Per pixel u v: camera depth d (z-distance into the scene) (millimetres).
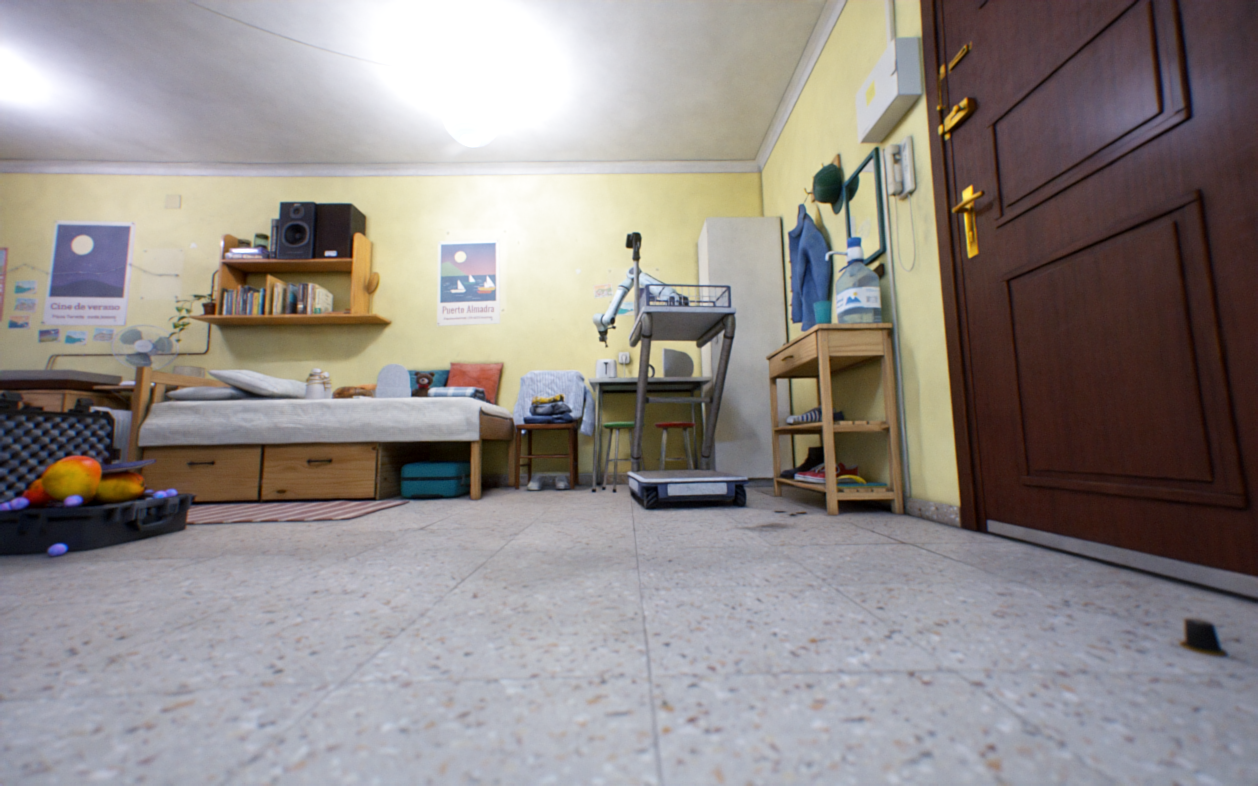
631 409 3858
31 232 3961
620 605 929
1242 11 948
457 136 2947
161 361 3862
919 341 1929
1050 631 784
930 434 1868
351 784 450
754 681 625
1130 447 1138
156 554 1485
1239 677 646
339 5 2578
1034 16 1400
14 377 3838
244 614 917
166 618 913
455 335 3907
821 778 446
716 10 2624
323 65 2970
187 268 3944
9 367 3846
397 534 1727
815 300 2782
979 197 1543
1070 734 516
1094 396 1218
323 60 2933
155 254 3953
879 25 2203
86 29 2751
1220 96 982
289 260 3717
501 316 3927
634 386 3564
